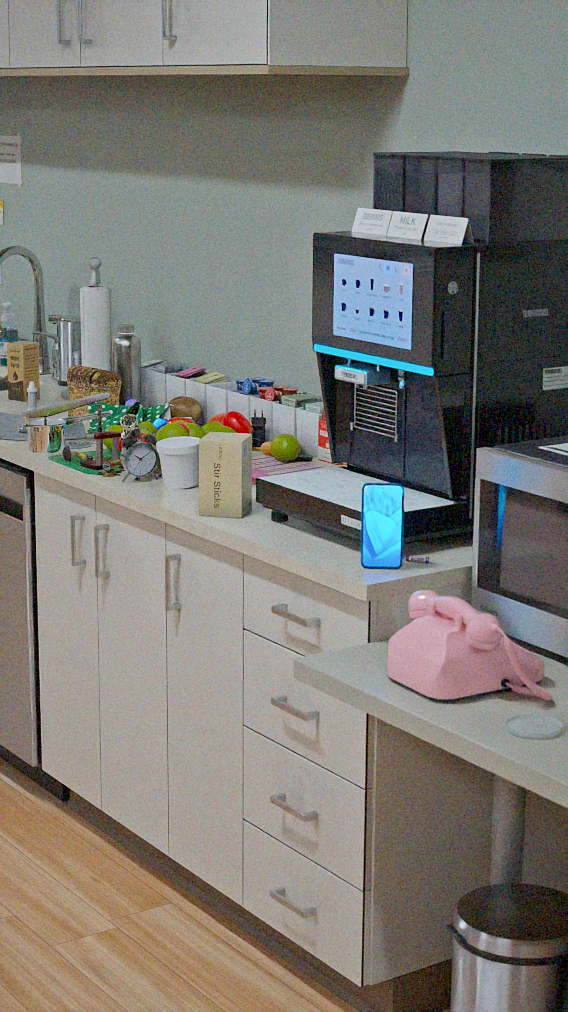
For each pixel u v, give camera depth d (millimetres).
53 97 5042
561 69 3346
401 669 2799
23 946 3556
